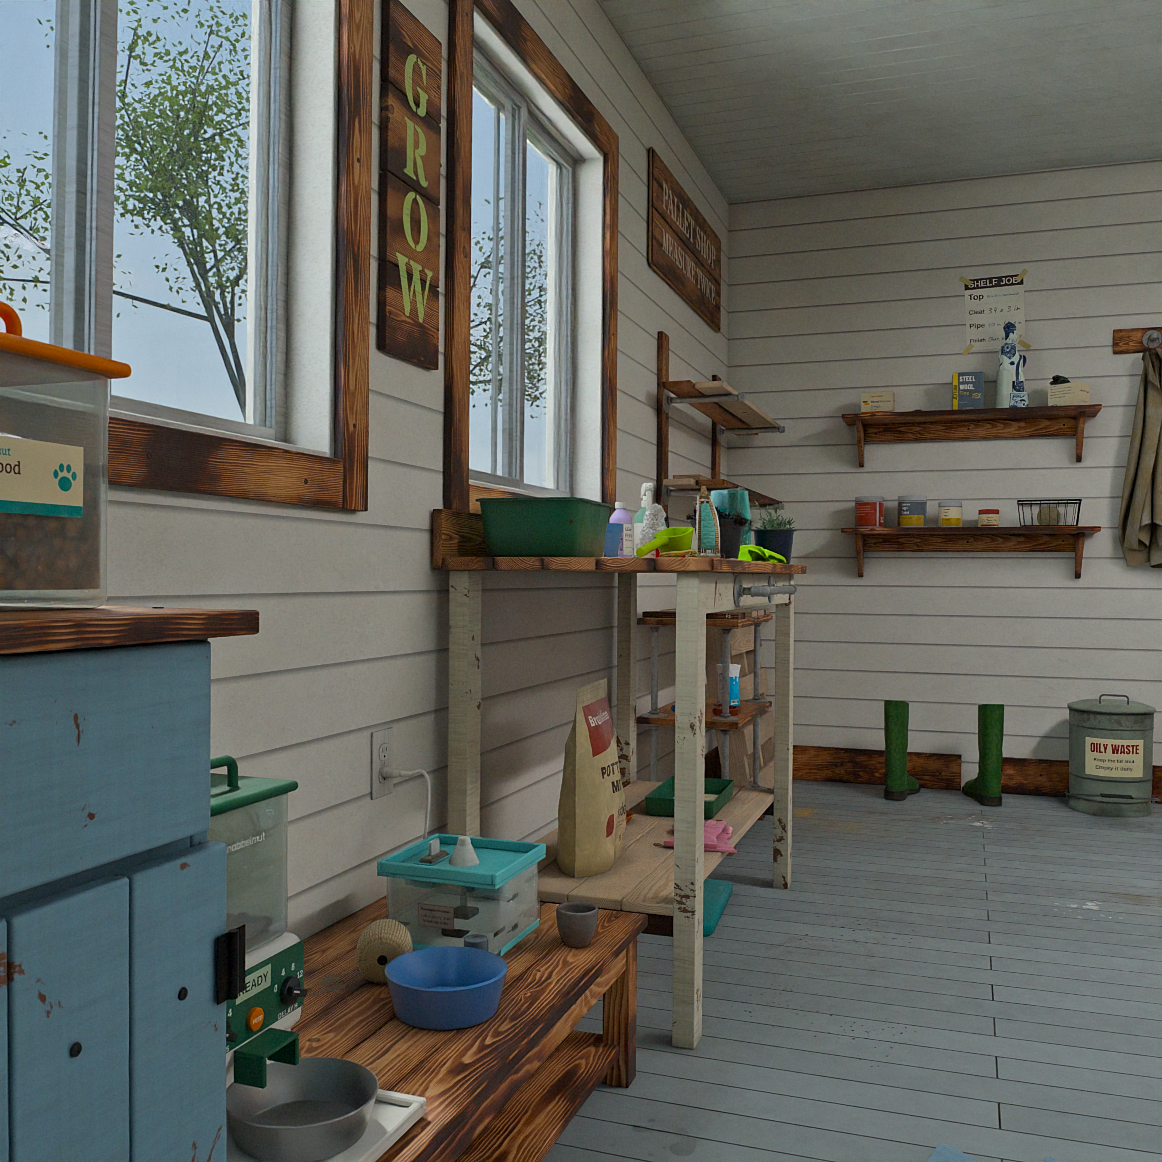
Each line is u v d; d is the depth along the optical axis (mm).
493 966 1426
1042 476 4149
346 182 1731
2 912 628
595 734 2121
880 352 4354
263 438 1694
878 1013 2057
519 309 2601
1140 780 3774
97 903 680
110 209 1351
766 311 4510
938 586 4277
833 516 4416
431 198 2009
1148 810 3794
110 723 689
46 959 641
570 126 2789
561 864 2113
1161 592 4008
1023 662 4170
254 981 1072
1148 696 4022
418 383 2004
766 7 2986
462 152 2125
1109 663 4067
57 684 648
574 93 2723
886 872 3051
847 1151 1556
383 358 1883
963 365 4247
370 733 1852
